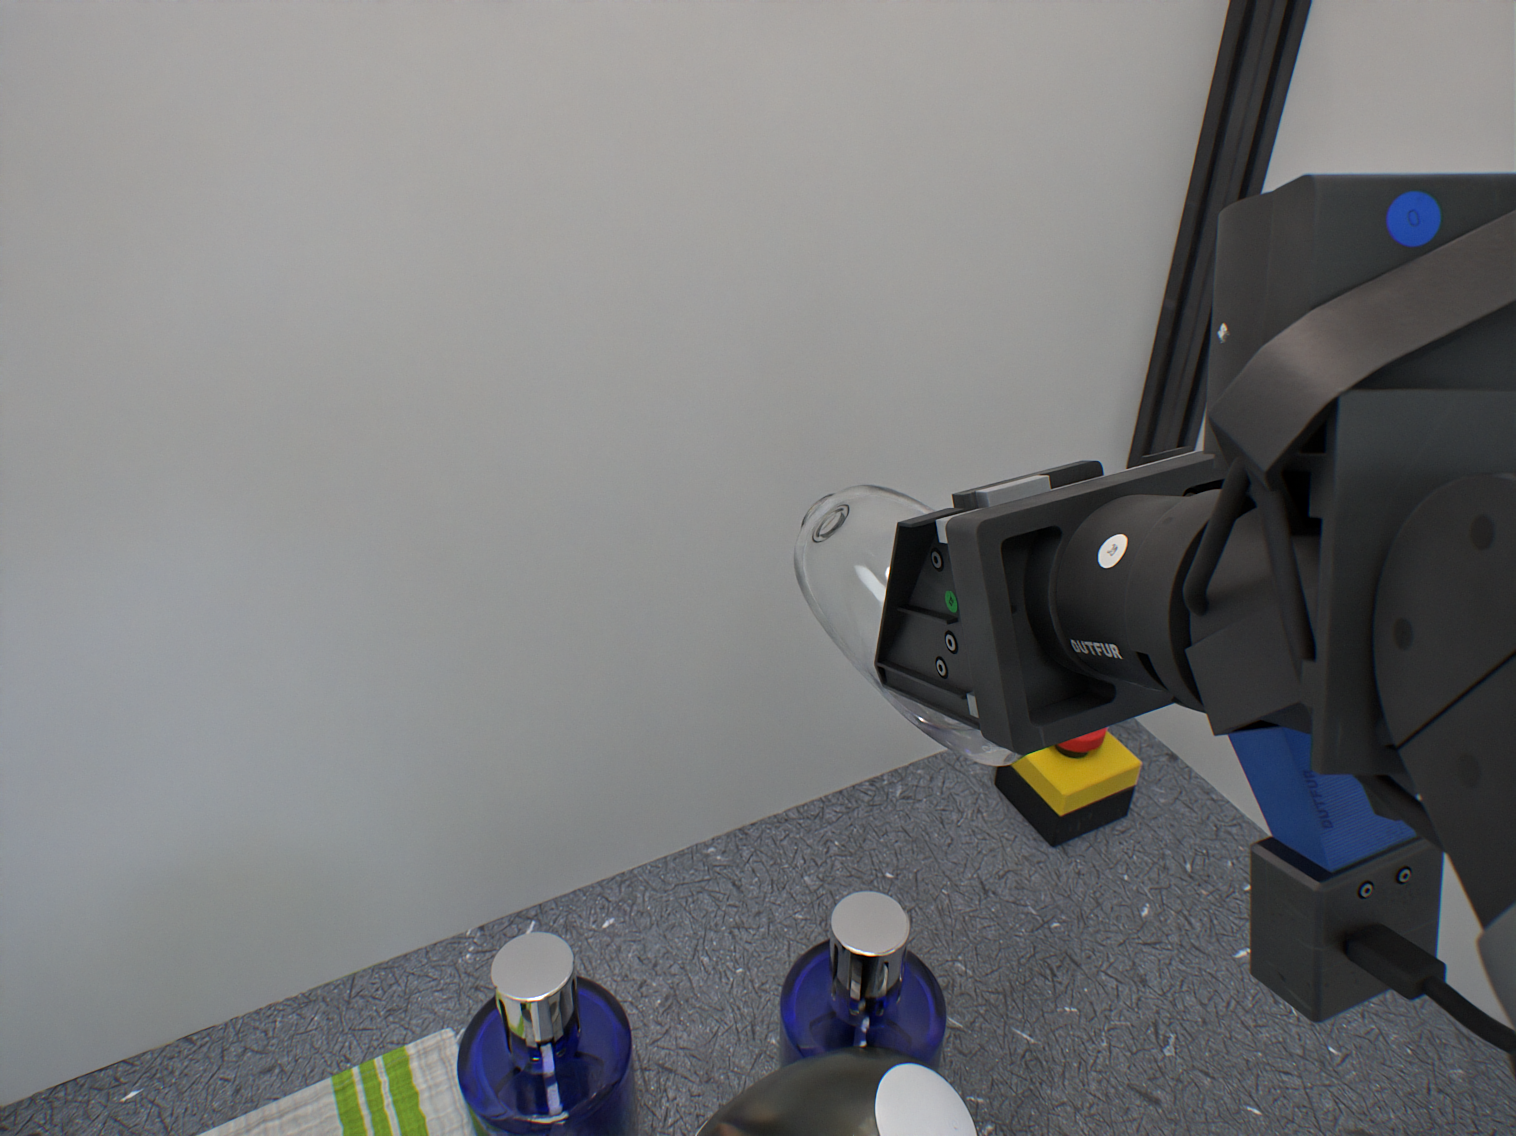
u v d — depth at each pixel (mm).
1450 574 189
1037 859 751
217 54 405
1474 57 521
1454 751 189
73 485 459
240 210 434
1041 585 328
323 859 620
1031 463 717
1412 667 200
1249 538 263
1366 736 216
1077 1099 611
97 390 444
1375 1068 627
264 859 601
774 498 633
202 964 619
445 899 679
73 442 450
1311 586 239
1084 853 755
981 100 560
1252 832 771
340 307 470
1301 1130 598
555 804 680
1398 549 204
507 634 597
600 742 670
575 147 480
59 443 448
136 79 398
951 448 677
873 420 637
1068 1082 620
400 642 569
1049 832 755
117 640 501
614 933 700
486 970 678
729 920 709
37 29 378
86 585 482
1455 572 188
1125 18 574
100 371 441
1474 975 649
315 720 570
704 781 732
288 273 454
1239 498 236
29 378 431
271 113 422
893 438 651
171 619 507
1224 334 255
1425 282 215
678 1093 614
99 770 530
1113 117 603
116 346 439
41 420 441
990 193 592
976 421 675
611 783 693
